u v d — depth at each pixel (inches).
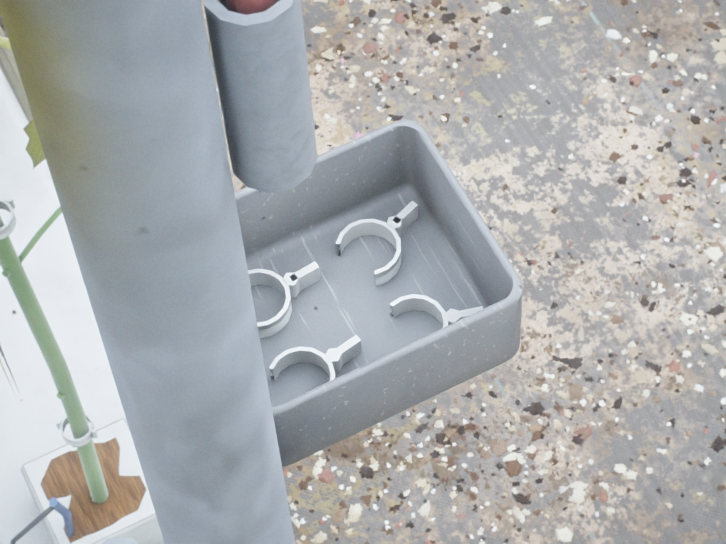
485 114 82.57
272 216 32.98
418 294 33.14
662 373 76.00
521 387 75.92
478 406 75.57
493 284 32.18
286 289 32.82
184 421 24.07
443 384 31.94
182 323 22.18
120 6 17.52
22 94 82.07
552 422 75.10
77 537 65.22
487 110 82.67
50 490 66.12
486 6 85.50
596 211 79.90
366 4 85.81
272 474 26.68
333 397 30.47
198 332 22.41
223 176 20.91
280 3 19.53
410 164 33.62
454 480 74.01
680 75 83.21
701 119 82.01
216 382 23.52
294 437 30.89
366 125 82.51
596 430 74.86
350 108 82.99
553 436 74.80
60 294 72.94
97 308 22.56
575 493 73.56
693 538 72.46
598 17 84.96
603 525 72.85
